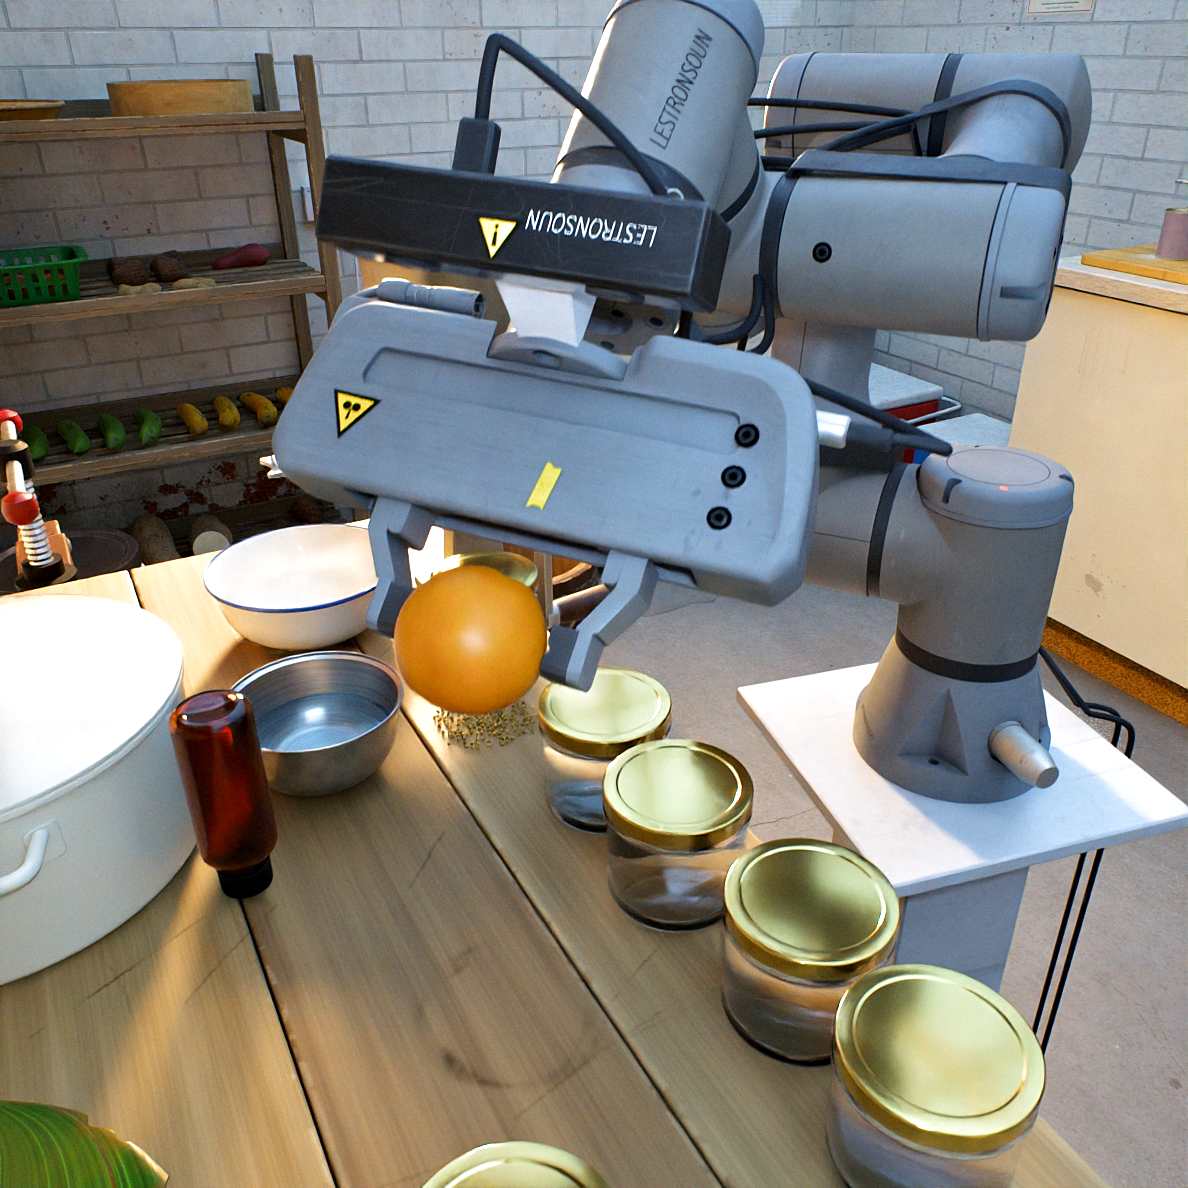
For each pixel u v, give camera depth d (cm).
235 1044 52.6
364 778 69.0
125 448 250.1
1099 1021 158.3
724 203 42.4
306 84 223.7
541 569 98.5
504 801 69.2
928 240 41.8
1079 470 226.2
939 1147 40.2
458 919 59.9
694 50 38.2
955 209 41.6
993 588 61.6
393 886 62.3
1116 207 267.9
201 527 268.5
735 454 34.3
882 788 68.1
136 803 58.2
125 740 56.3
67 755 54.4
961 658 64.2
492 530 38.7
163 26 242.0
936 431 292.5
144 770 58.5
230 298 234.4
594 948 58.0
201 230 263.6
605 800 57.5
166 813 60.9
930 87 57.7
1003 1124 40.1
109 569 195.1
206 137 255.6
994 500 59.3
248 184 264.5
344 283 286.3
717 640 258.7
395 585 36.6
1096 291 210.2
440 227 30.8
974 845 63.3
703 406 35.1
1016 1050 43.1
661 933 58.9
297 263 266.8
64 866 55.1
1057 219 40.5
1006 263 40.7
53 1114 48.0
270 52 254.8
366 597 83.3
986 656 63.7
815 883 51.4
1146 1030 156.8
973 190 41.9
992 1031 43.9
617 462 35.1
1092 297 213.8
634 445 35.2
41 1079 50.9
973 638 63.3
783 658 251.0
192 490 289.3
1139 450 212.5
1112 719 73.3
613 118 37.6
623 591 34.5
